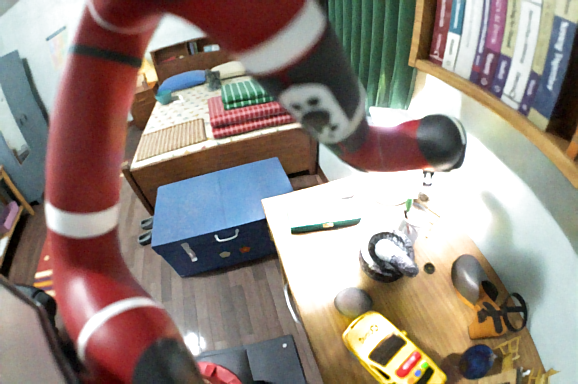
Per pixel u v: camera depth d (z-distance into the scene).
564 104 0.179
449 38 0.324
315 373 0.923
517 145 0.373
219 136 1.518
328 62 0.174
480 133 0.481
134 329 0.179
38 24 1.307
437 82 0.573
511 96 0.245
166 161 1.440
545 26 0.117
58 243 0.196
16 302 0.109
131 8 0.116
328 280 0.541
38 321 0.128
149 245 1.505
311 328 0.461
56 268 0.198
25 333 0.093
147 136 1.665
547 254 0.308
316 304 0.500
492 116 0.426
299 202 0.727
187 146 1.525
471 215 0.576
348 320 0.466
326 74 0.182
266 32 0.136
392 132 0.337
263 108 1.487
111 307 0.188
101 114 0.195
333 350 0.422
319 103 0.207
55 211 0.187
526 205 0.375
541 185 0.321
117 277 0.235
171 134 1.639
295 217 0.648
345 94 0.214
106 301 0.192
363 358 0.358
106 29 0.159
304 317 0.481
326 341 0.438
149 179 1.487
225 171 1.420
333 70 0.184
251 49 0.150
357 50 0.803
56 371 0.096
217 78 2.218
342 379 0.375
